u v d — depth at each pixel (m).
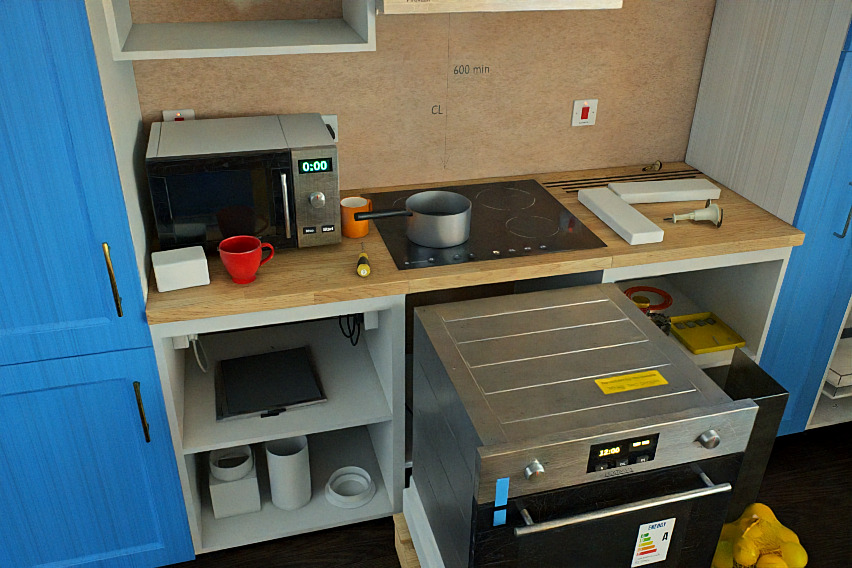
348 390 2.145
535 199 2.275
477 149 2.390
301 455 2.145
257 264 1.760
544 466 1.384
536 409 1.474
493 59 2.260
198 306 1.688
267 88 2.116
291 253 1.926
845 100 1.968
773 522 1.872
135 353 1.717
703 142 2.506
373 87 2.199
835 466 2.580
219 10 1.984
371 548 2.226
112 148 1.485
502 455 1.339
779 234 2.090
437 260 1.898
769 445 2.114
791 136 2.112
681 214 2.203
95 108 1.440
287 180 1.811
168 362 1.829
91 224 1.546
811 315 2.350
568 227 2.095
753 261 2.144
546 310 1.819
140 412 1.752
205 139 1.844
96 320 1.658
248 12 2.006
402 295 1.868
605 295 1.891
